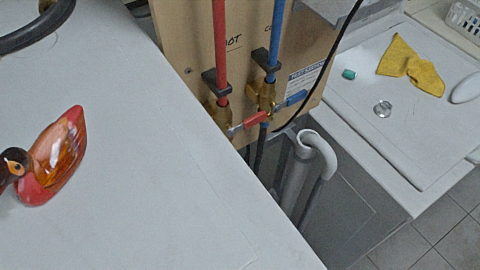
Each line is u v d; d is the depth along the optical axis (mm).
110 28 443
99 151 322
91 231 274
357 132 908
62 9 429
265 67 526
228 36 490
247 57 553
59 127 292
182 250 266
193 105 362
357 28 1149
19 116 347
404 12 1274
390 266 1568
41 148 279
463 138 875
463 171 838
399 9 1240
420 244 1632
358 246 1064
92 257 262
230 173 312
